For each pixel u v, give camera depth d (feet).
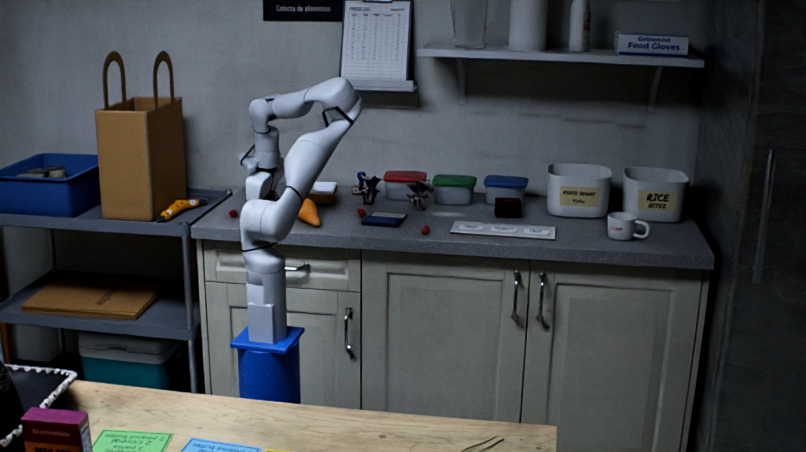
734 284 7.389
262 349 6.856
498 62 9.677
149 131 9.222
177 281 10.937
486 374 8.791
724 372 7.604
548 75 9.620
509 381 8.757
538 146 9.852
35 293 10.601
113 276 11.080
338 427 5.246
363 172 9.930
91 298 10.243
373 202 9.618
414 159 10.140
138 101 10.163
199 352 11.320
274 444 5.047
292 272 8.865
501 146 9.926
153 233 9.209
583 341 8.514
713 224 8.397
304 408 5.469
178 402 5.515
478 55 8.913
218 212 9.234
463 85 9.691
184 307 10.245
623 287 8.312
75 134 10.794
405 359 8.891
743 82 7.351
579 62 9.522
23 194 9.521
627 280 8.270
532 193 10.009
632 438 8.702
